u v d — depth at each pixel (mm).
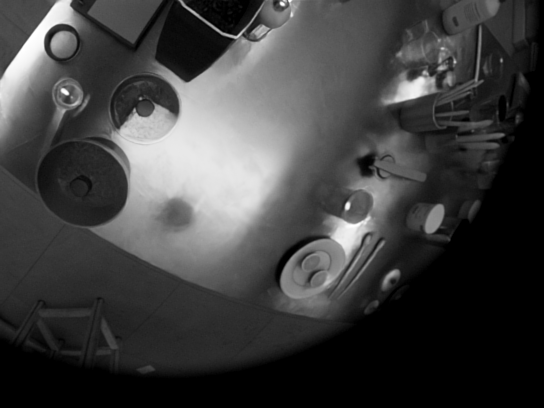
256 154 597
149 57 649
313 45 679
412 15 724
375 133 618
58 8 667
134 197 556
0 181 1274
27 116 591
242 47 668
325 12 707
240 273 505
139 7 653
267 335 1030
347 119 628
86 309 984
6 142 569
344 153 602
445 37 712
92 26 660
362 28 701
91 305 1083
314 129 618
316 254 497
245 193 569
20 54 630
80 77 626
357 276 485
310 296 463
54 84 586
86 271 1158
